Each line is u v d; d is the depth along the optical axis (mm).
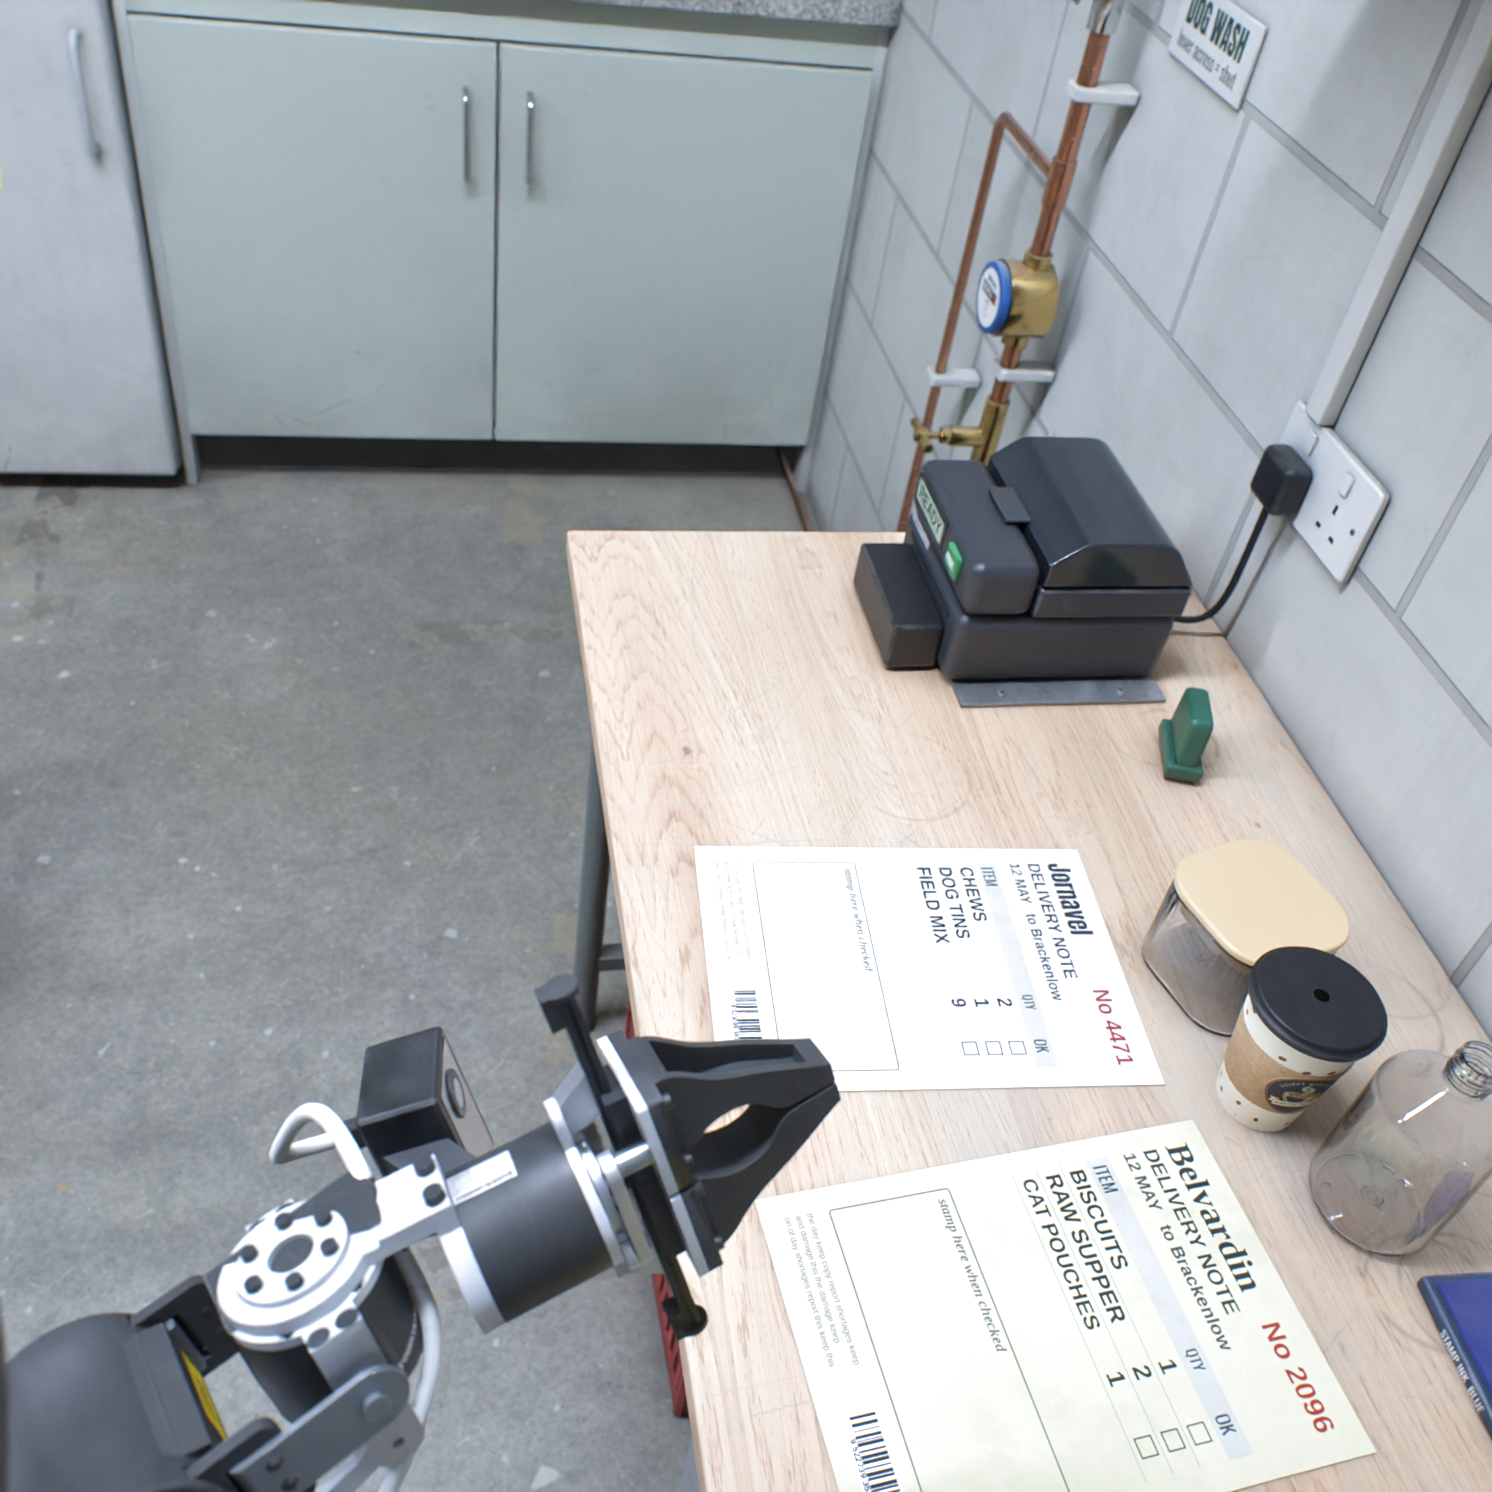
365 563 2451
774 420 2656
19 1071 1653
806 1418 750
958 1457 743
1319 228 1179
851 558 1348
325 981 1800
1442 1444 782
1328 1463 765
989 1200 858
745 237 2403
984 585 1148
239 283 2308
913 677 1226
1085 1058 946
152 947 1806
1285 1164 905
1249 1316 823
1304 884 976
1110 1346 799
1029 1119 906
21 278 2215
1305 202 1197
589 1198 490
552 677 2291
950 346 1867
